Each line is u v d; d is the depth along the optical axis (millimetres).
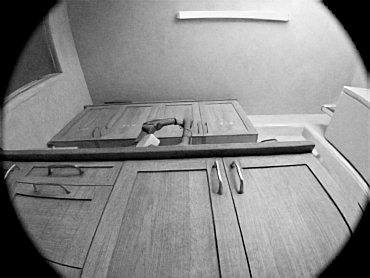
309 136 1900
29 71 1926
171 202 546
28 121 1148
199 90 2063
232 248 412
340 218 451
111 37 1694
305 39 1712
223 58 1852
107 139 1326
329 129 1657
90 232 451
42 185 596
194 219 494
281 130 2015
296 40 1724
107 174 659
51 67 1497
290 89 2061
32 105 1187
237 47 1784
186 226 477
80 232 449
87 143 1344
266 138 2501
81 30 1629
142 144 816
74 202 546
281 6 1532
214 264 388
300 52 1798
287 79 1987
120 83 1991
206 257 403
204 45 1772
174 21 1631
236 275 357
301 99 2140
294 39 1719
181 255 410
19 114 1056
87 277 348
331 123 1624
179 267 385
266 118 2189
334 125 1583
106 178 631
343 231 412
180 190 585
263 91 2079
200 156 718
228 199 539
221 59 1858
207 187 592
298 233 435
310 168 633
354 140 1332
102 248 414
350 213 449
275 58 1846
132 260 398
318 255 373
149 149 710
